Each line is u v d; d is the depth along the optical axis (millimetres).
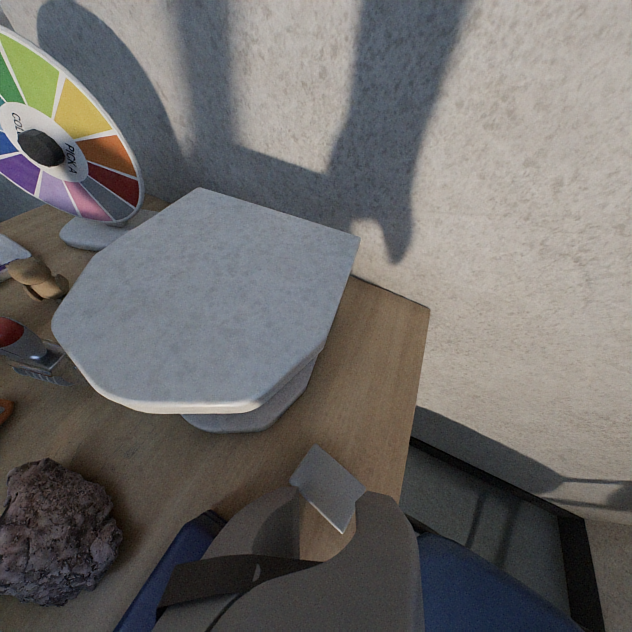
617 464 477
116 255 155
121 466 199
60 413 214
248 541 84
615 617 619
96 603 153
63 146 243
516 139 194
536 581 745
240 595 64
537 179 208
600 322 278
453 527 803
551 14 143
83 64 298
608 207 201
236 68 238
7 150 246
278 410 228
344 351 302
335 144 256
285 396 237
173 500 191
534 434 524
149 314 133
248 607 60
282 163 296
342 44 194
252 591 65
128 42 257
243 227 194
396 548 79
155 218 184
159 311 135
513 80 171
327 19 186
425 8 162
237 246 179
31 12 271
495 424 562
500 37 158
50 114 219
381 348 313
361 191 283
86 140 239
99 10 243
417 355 315
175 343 125
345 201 301
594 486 589
